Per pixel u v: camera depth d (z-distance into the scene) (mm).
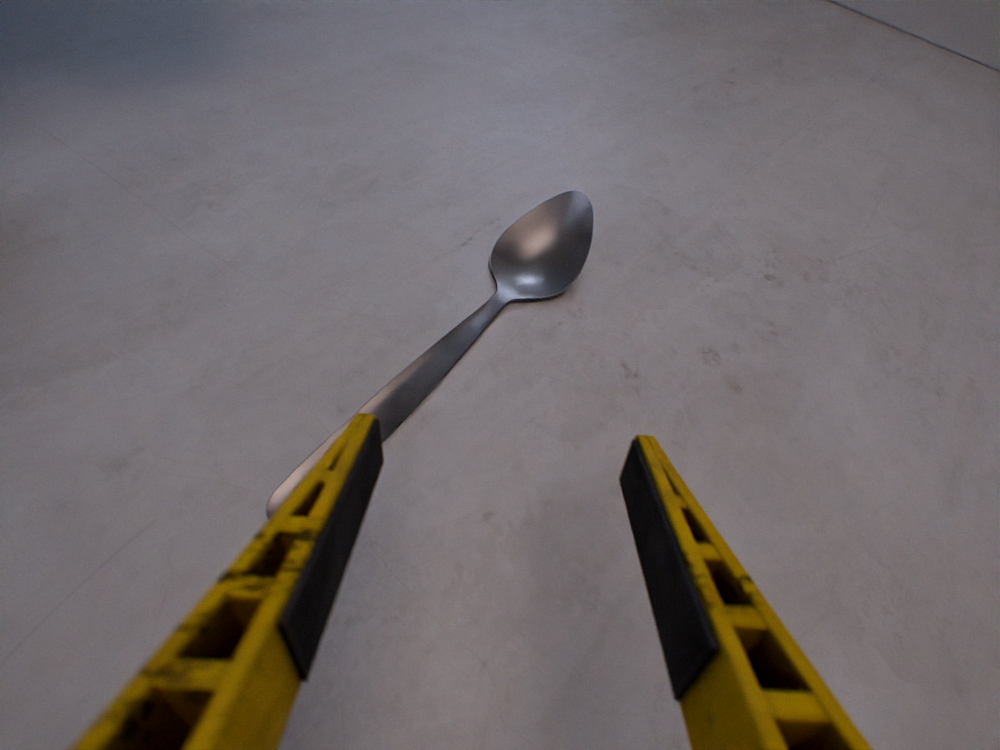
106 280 169
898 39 474
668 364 183
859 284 229
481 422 157
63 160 203
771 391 182
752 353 192
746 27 429
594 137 276
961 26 461
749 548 144
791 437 170
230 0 316
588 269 208
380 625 119
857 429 177
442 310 183
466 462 148
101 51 258
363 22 324
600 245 219
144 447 137
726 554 67
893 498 161
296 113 248
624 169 260
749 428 170
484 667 117
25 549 118
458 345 172
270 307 172
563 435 158
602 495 148
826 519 153
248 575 59
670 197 250
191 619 52
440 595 125
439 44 320
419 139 249
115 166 205
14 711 101
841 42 442
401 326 176
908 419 183
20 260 169
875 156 312
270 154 225
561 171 250
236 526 128
